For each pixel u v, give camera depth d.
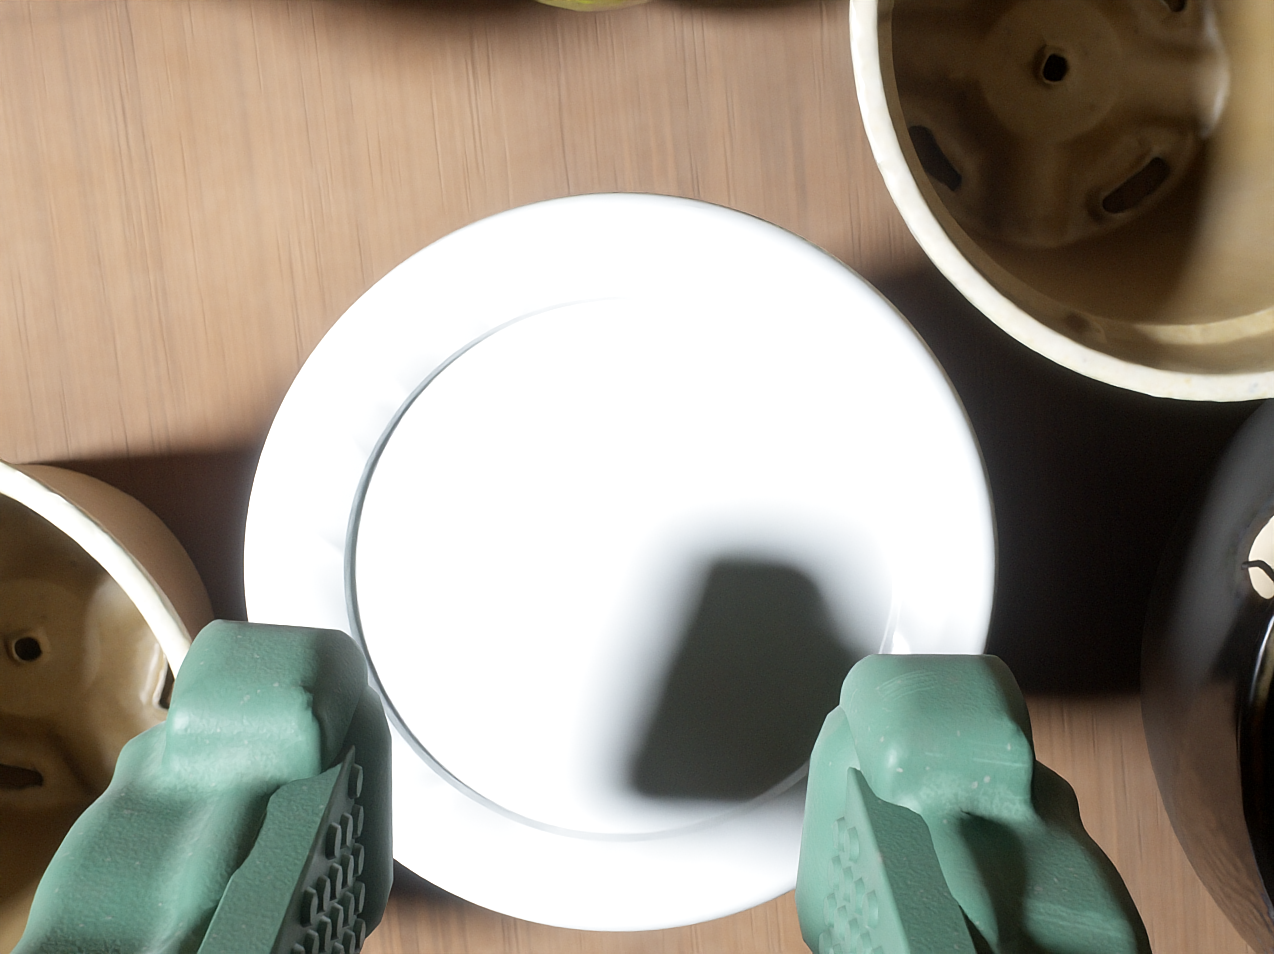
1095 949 0.137
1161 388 0.221
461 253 0.202
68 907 0.136
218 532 0.305
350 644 0.156
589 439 0.208
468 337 0.204
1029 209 0.298
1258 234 0.265
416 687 0.212
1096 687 0.315
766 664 0.213
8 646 0.300
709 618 0.212
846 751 0.155
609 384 0.207
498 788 0.214
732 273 0.203
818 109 0.298
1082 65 0.295
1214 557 0.252
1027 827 0.150
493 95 0.296
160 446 0.302
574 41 0.295
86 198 0.295
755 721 0.214
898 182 0.216
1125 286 0.267
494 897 0.213
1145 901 0.322
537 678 0.212
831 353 0.206
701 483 0.209
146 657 0.307
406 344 0.203
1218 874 0.257
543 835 0.213
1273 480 0.247
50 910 0.135
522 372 0.207
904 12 0.294
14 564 0.301
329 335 0.204
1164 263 0.275
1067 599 0.313
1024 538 0.311
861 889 0.147
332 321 0.300
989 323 0.305
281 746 0.148
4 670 0.302
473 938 0.317
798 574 0.212
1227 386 0.221
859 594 0.212
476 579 0.210
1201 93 0.296
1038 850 0.147
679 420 0.208
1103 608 0.313
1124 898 0.143
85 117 0.293
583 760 0.214
